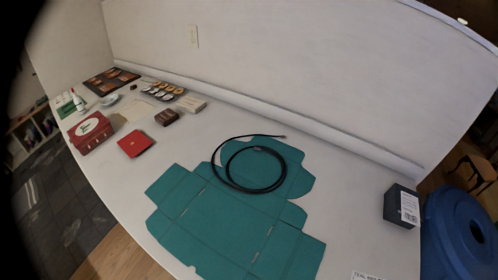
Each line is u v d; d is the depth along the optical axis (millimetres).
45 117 1351
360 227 477
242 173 570
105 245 847
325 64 576
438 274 452
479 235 576
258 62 684
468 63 333
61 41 684
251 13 562
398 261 398
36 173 991
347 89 595
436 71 406
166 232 395
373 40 455
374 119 612
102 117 586
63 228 795
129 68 1103
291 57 614
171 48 831
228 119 767
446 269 414
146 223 398
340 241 443
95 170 474
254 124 763
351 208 522
